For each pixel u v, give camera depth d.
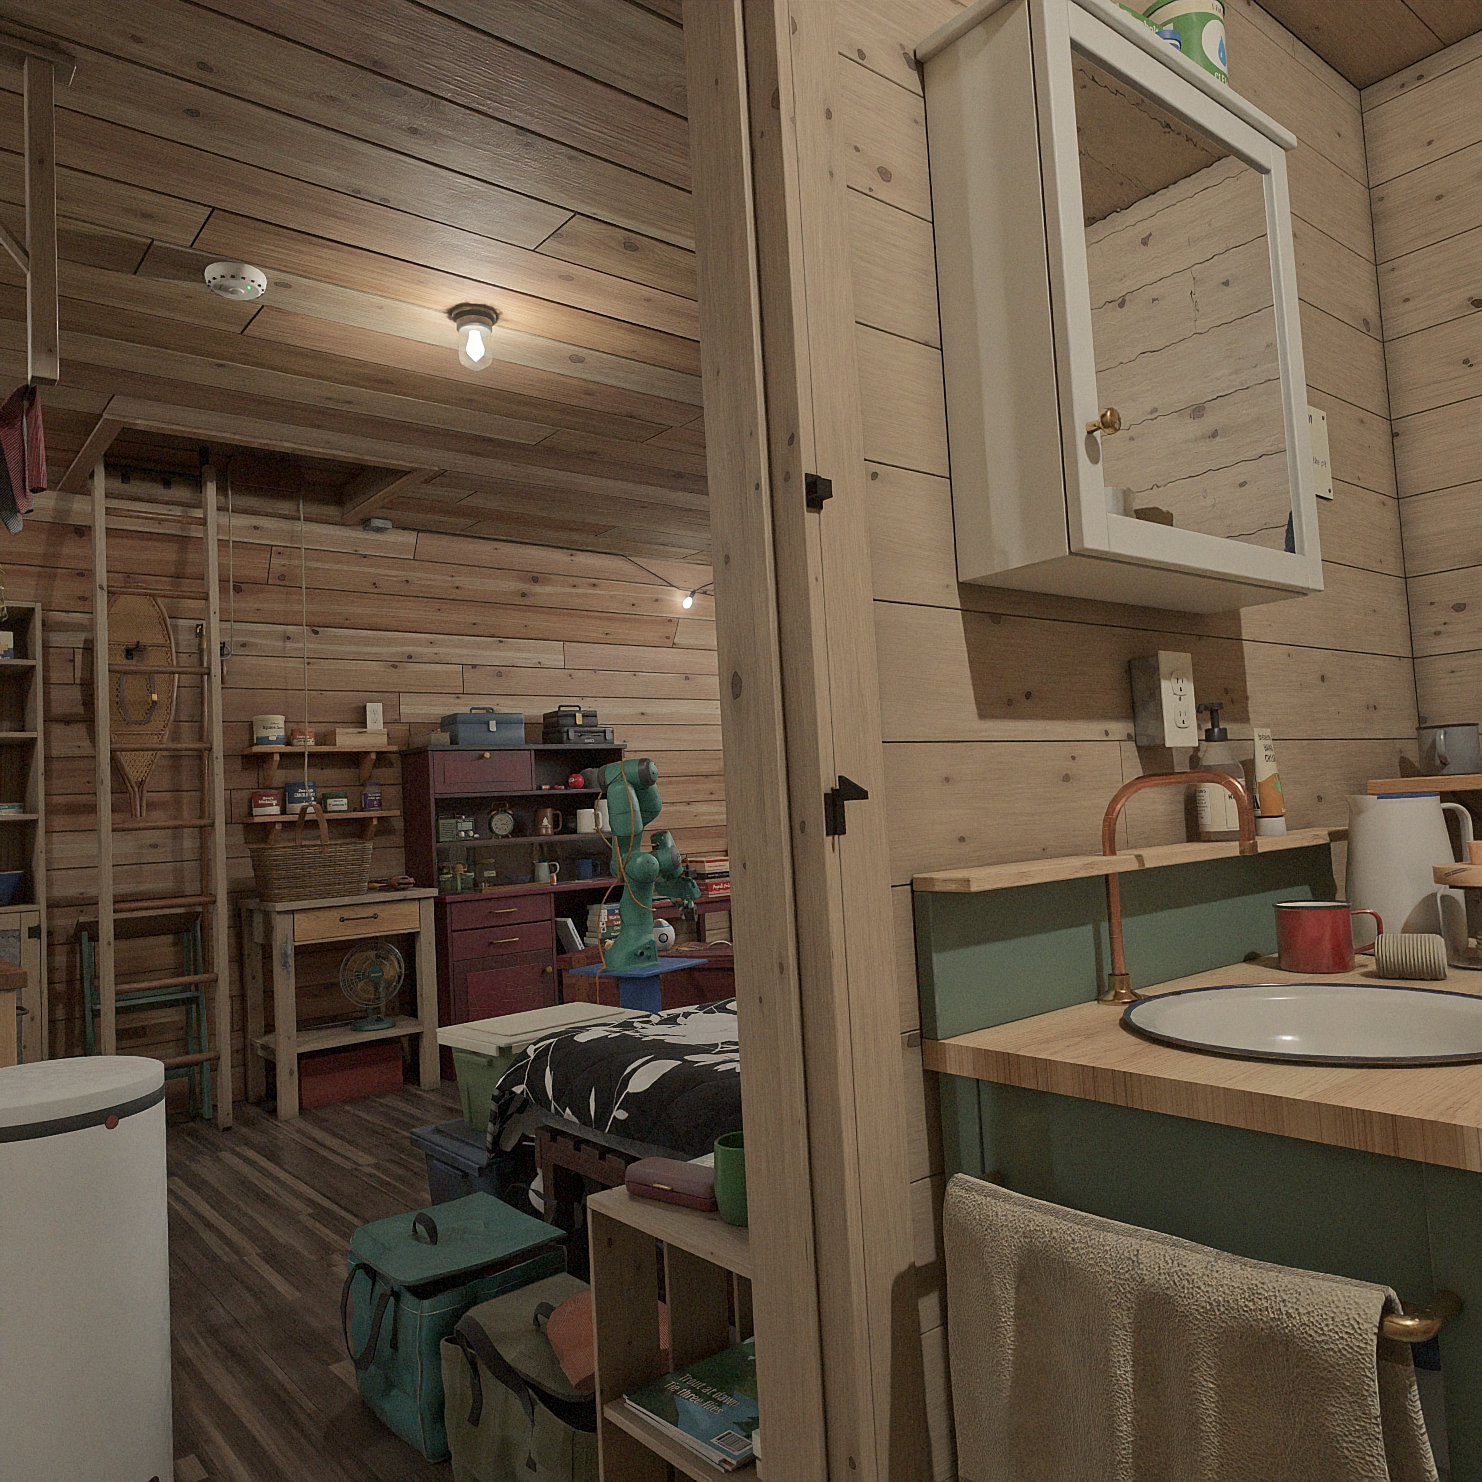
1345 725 1.733
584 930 5.566
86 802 4.263
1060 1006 1.182
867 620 1.068
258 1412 2.060
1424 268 1.908
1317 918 1.313
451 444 3.861
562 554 5.439
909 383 1.150
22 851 4.108
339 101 2.019
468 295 2.784
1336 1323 0.715
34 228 1.816
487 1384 1.700
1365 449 1.871
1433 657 1.898
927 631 1.135
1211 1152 0.869
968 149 1.157
